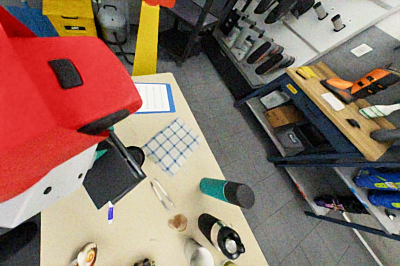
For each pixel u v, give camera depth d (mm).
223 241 365
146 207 493
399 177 894
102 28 1643
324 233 1316
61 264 378
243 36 1909
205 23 1543
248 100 1709
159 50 2087
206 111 1712
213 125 1629
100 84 71
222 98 1909
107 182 265
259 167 1501
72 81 65
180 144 643
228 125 1689
